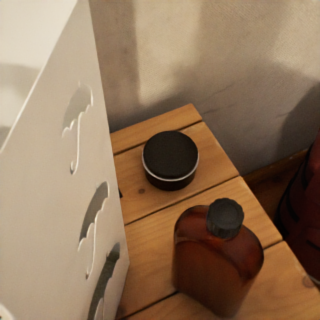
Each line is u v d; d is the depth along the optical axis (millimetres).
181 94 739
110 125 717
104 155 342
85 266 346
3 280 201
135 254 587
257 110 895
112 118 706
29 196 212
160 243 596
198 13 615
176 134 642
